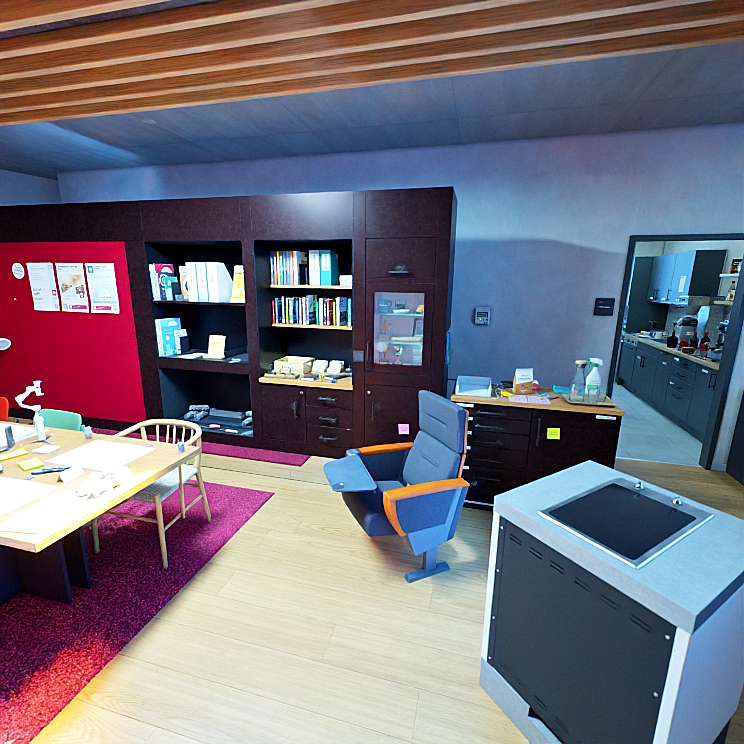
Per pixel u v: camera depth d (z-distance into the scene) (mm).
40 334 3736
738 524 1383
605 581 1197
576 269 3716
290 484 3401
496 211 3785
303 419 3210
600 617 1223
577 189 3579
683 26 1584
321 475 3395
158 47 1802
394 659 1843
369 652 1875
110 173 4777
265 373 3294
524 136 3546
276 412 3262
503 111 3036
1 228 3590
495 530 1553
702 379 4353
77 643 1895
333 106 2984
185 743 1505
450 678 1759
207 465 3692
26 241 3549
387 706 1641
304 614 2083
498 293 3936
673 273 5706
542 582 1393
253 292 3082
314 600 2174
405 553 2557
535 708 1483
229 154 4161
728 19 1543
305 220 2854
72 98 2322
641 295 6564
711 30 1666
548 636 1397
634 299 6602
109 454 2204
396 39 1690
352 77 2056
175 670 1782
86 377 3704
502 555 1538
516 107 2965
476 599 2196
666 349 5135
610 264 3636
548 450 2771
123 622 2004
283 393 3206
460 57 1808
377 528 2254
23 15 1593
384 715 1607
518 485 2880
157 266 3323
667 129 3326
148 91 2192
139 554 2496
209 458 3668
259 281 3108
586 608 1260
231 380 3862
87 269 3437
